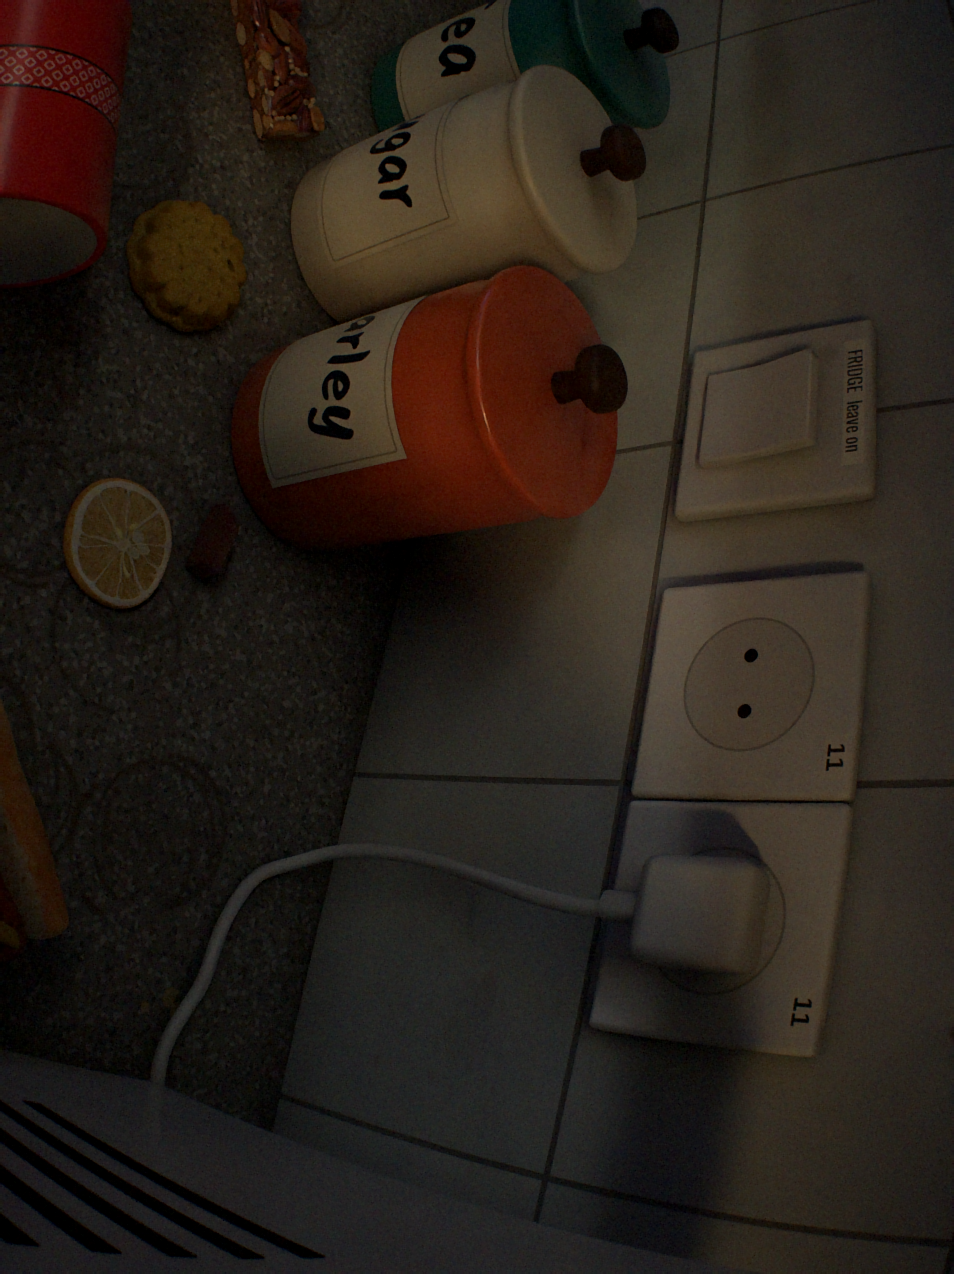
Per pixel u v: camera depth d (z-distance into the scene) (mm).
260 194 441
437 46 476
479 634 459
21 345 342
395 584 501
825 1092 290
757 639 366
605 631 420
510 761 420
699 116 526
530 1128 343
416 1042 387
